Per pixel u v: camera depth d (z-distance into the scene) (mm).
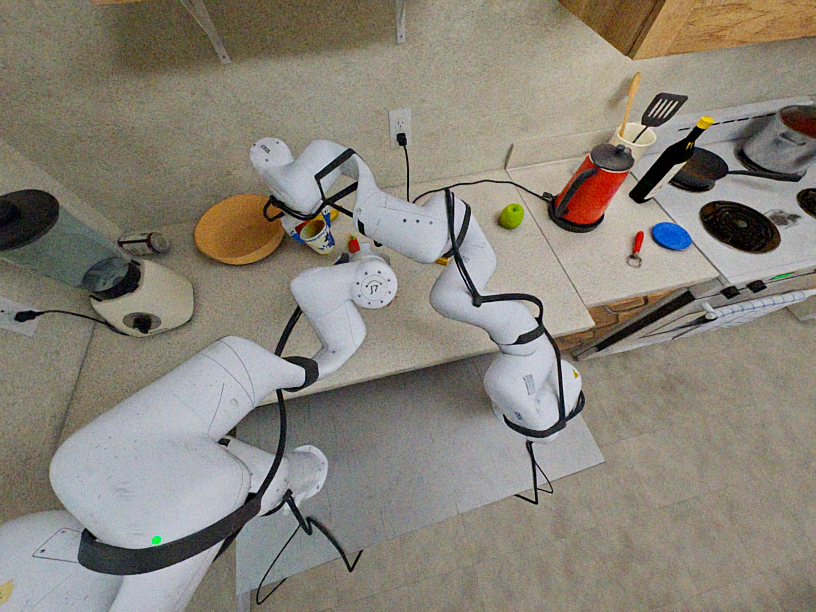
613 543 1284
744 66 971
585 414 1539
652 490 1376
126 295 680
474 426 799
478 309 449
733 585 1216
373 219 456
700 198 1021
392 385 854
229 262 829
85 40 585
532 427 506
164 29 596
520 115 940
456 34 714
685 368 1650
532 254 910
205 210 981
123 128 728
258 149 505
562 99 925
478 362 884
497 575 1238
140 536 187
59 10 545
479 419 807
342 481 741
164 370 746
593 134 1047
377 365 747
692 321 1061
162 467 209
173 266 903
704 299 962
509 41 753
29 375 650
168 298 740
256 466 492
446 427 798
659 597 1201
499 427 797
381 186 1059
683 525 1312
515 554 1270
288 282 870
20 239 487
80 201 852
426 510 710
